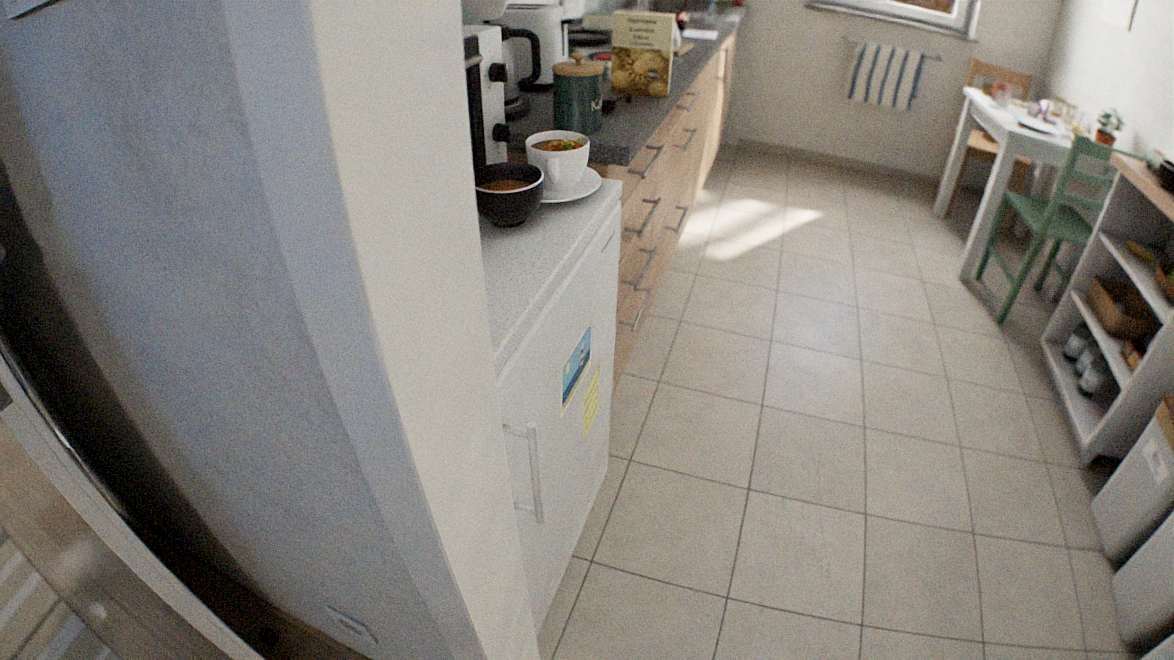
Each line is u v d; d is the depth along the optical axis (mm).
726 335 1993
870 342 1967
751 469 1517
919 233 2680
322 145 251
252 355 421
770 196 2944
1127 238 1502
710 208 2800
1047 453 1499
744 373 1834
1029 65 2601
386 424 372
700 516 1396
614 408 1705
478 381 472
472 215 402
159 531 1183
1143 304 1456
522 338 696
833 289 2242
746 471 1512
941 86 2889
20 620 914
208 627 729
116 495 1229
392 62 276
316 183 266
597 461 1305
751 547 1317
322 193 269
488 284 727
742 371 1842
